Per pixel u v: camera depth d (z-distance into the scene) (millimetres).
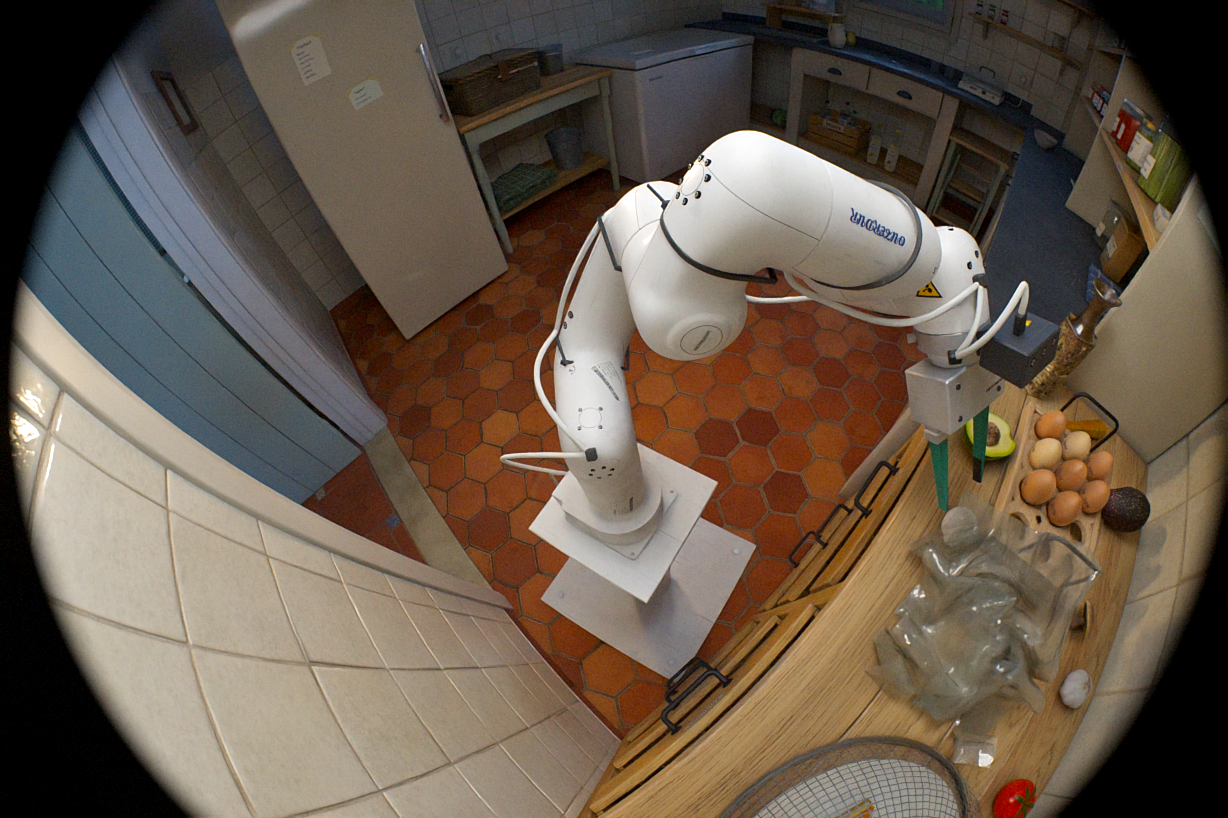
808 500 1326
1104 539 327
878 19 1773
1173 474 279
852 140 2301
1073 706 209
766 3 2059
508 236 2368
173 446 294
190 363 874
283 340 1142
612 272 382
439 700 465
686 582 1218
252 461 1216
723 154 199
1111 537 324
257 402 1131
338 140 1145
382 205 1434
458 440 1612
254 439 1184
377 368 1895
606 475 424
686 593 1198
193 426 965
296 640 314
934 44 1633
